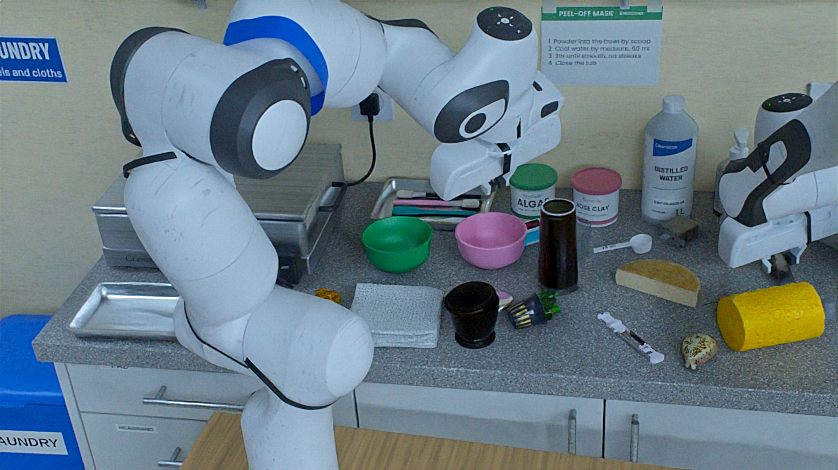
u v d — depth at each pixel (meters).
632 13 1.902
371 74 1.135
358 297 1.778
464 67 1.308
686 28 1.902
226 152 0.977
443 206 2.059
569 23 1.933
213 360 1.264
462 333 1.666
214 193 1.043
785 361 1.602
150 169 1.034
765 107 1.600
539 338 1.688
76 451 2.260
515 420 1.722
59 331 1.797
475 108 1.307
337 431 1.613
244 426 1.306
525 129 1.438
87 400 1.881
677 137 1.850
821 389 1.545
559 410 1.694
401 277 1.862
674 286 1.733
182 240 1.041
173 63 1.009
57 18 2.128
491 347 1.677
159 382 1.826
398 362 1.661
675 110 1.850
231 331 1.216
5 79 2.222
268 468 1.311
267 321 1.209
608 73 1.969
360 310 1.746
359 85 1.132
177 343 1.744
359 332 1.201
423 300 1.760
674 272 1.768
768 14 1.864
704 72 1.937
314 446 1.303
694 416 1.650
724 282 1.783
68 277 2.477
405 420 1.767
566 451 1.736
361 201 2.100
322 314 1.201
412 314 1.732
